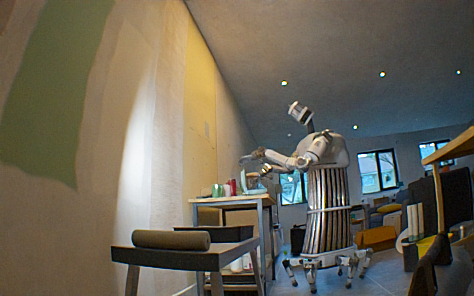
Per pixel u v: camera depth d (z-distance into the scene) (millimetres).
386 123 5565
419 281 383
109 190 1007
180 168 1797
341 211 1827
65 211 728
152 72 1520
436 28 2284
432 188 1604
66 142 786
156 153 1482
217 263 571
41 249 571
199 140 2266
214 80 3009
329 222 1780
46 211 638
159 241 660
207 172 2376
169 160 1642
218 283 601
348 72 3497
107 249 908
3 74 492
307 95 4190
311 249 1739
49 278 560
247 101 4331
